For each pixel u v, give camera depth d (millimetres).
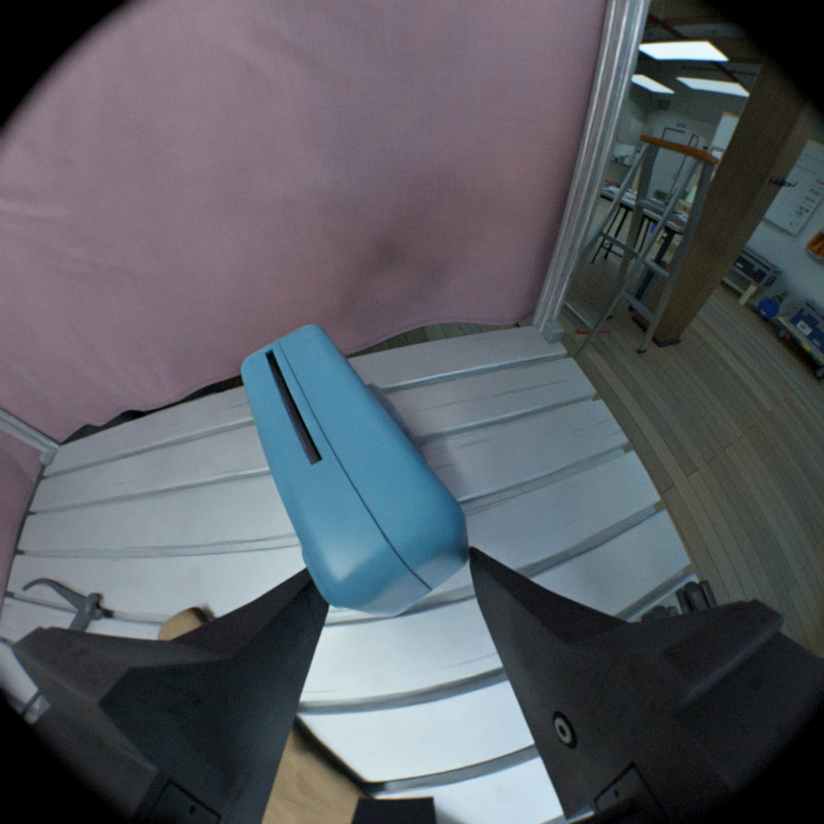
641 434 1083
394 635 134
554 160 145
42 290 101
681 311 1193
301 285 200
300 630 56
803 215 989
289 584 62
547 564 162
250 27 52
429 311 280
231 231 150
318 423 80
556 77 95
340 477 68
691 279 1055
